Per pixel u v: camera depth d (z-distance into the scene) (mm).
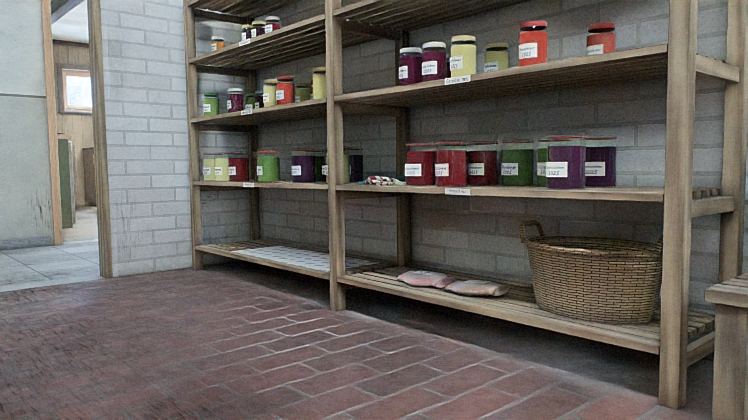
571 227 1987
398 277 2180
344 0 2813
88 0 3006
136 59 3114
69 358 1774
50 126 4367
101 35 2982
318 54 2975
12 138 4220
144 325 2138
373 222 2751
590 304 1585
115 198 3078
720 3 1610
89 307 2426
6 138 4195
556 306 1662
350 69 2811
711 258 1665
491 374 1597
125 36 3071
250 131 3449
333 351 1812
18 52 4218
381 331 2024
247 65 3271
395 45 2497
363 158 2778
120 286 2852
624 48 1816
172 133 3263
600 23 1684
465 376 1584
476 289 1893
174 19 3238
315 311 2315
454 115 2343
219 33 3418
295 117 2976
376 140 2701
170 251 3289
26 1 4235
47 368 1687
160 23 3188
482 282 1936
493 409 1369
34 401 1448
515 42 2110
